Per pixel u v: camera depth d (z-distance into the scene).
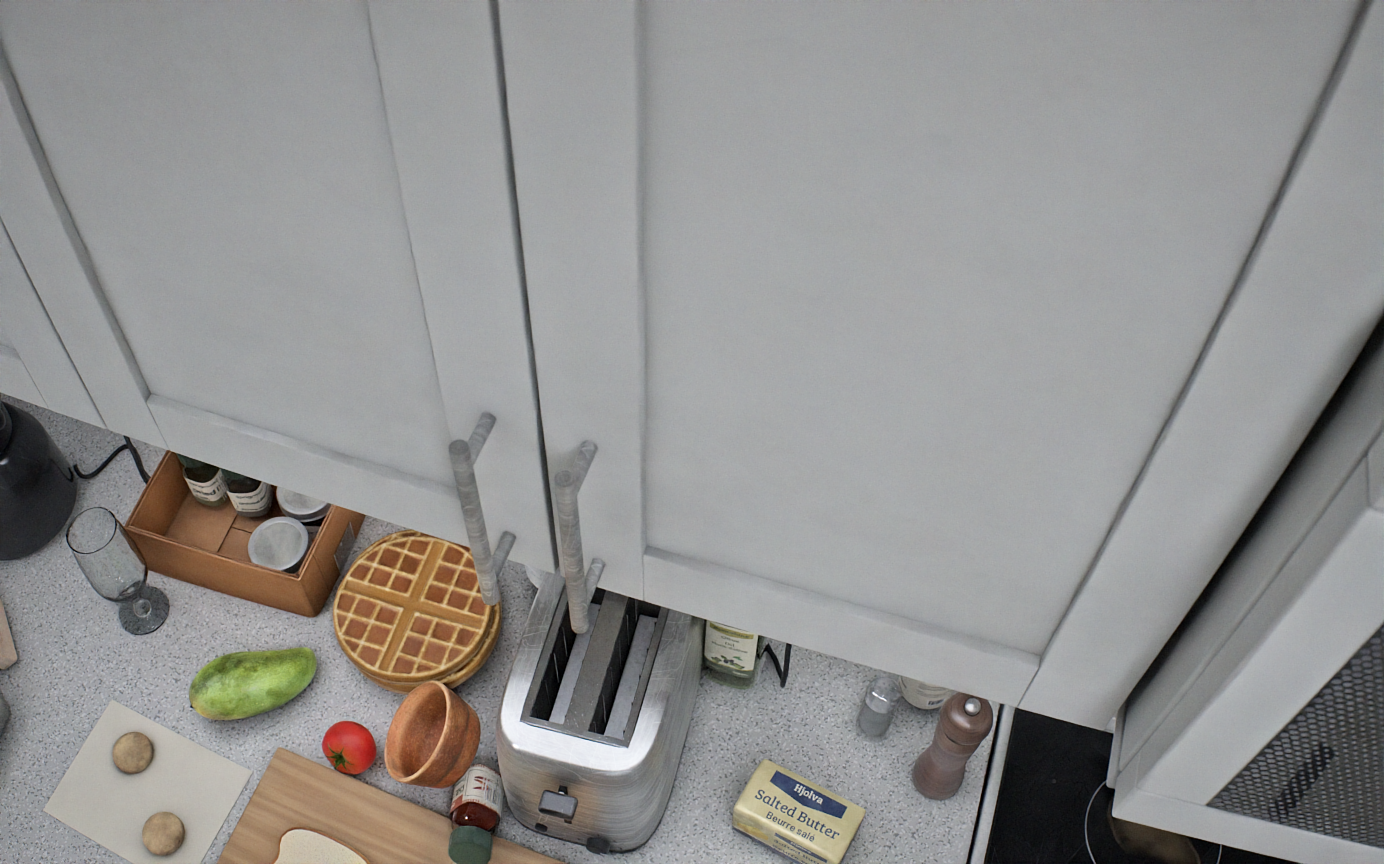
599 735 1.113
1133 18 0.413
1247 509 0.579
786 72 0.480
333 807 1.232
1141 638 0.691
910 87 0.467
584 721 1.120
